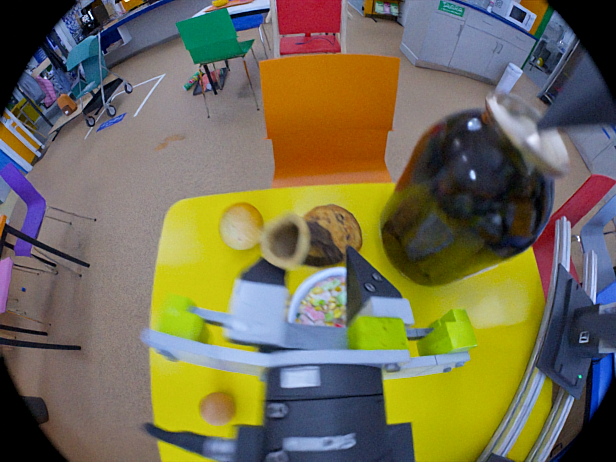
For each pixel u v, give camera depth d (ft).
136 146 4.859
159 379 0.788
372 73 1.469
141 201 4.091
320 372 0.224
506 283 0.923
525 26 3.370
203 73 5.874
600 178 0.988
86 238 3.792
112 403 2.442
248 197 1.147
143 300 3.270
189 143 4.682
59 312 3.053
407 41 6.001
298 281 0.974
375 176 2.328
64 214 4.138
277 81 1.473
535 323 0.818
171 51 8.033
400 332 0.272
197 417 0.728
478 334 0.839
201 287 0.968
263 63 1.322
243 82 5.672
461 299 0.911
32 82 3.125
